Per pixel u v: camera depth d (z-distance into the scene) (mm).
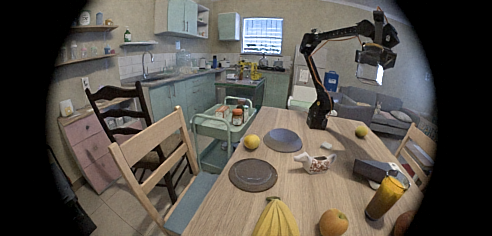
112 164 1091
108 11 939
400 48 1903
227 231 282
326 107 696
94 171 894
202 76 2190
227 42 3141
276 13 2579
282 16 2572
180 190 1212
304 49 784
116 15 1051
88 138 842
